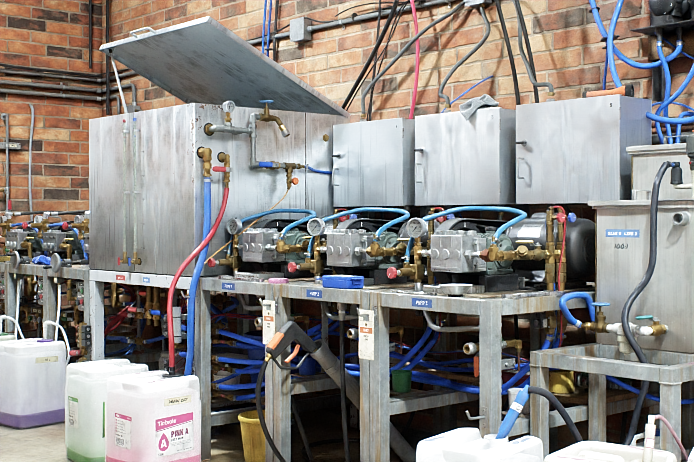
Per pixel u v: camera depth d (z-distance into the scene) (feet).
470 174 12.665
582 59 12.800
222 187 13.454
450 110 13.473
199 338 13.095
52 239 17.401
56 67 21.559
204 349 13.102
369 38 15.768
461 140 12.774
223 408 16.096
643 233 9.908
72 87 21.650
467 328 10.185
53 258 15.975
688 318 9.553
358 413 15.077
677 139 11.527
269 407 11.980
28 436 14.620
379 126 13.902
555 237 10.711
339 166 14.535
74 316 16.694
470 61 14.208
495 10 13.861
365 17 15.704
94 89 21.984
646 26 12.111
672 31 11.659
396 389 11.318
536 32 13.340
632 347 9.497
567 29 12.969
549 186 11.754
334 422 15.587
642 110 11.349
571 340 12.957
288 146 14.172
